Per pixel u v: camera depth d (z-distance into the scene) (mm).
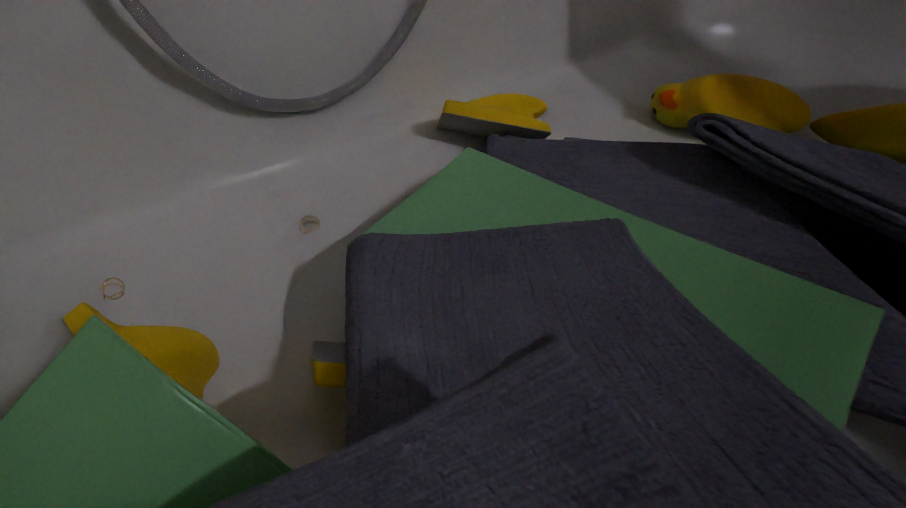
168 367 240
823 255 237
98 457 173
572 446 122
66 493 164
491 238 272
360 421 191
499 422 128
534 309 220
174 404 189
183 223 442
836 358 193
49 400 183
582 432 123
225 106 461
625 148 336
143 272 398
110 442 176
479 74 542
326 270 378
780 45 530
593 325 203
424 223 333
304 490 137
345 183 464
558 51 572
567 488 120
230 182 474
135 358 199
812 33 522
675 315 198
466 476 126
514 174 346
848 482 154
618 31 586
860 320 204
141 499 166
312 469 139
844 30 510
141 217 449
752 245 247
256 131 479
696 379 177
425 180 451
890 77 472
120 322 354
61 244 426
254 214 444
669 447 162
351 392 209
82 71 407
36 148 418
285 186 469
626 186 306
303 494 137
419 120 520
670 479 116
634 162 321
